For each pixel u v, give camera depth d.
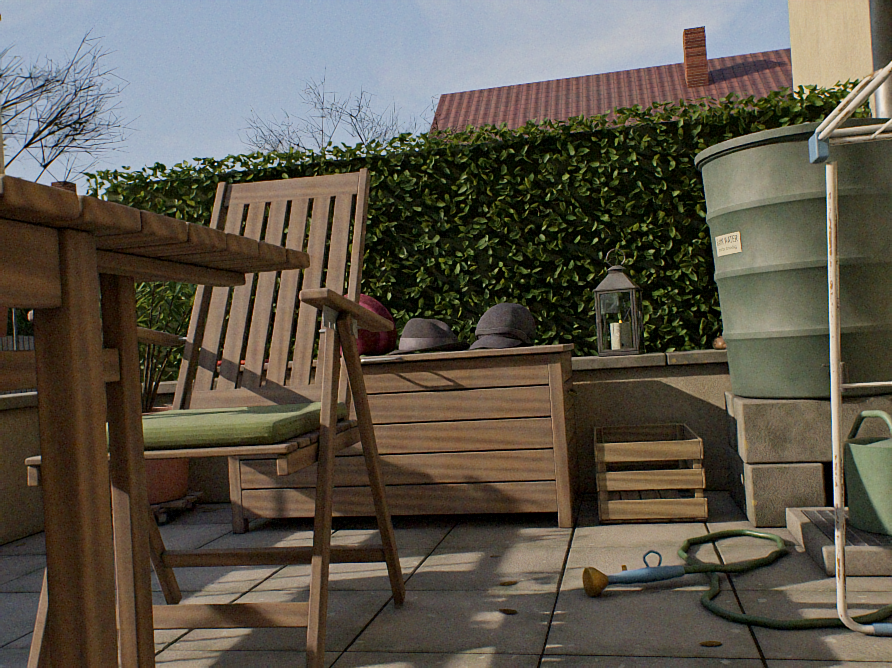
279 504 2.766
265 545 2.602
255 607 1.435
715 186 2.583
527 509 2.594
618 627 1.673
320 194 2.166
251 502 2.787
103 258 0.861
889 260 2.374
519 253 3.519
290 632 1.770
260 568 2.324
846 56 6.872
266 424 1.394
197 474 3.455
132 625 1.011
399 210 3.680
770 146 2.403
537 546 2.368
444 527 2.693
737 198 2.496
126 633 1.013
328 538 1.470
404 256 3.634
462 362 2.638
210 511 3.255
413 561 2.288
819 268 2.365
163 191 3.921
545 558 2.232
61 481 0.715
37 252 0.688
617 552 2.249
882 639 1.533
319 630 1.394
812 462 2.421
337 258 2.051
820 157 1.397
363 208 2.106
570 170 3.524
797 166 2.370
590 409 3.119
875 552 1.902
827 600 1.763
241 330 1.990
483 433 2.623
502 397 2.611
